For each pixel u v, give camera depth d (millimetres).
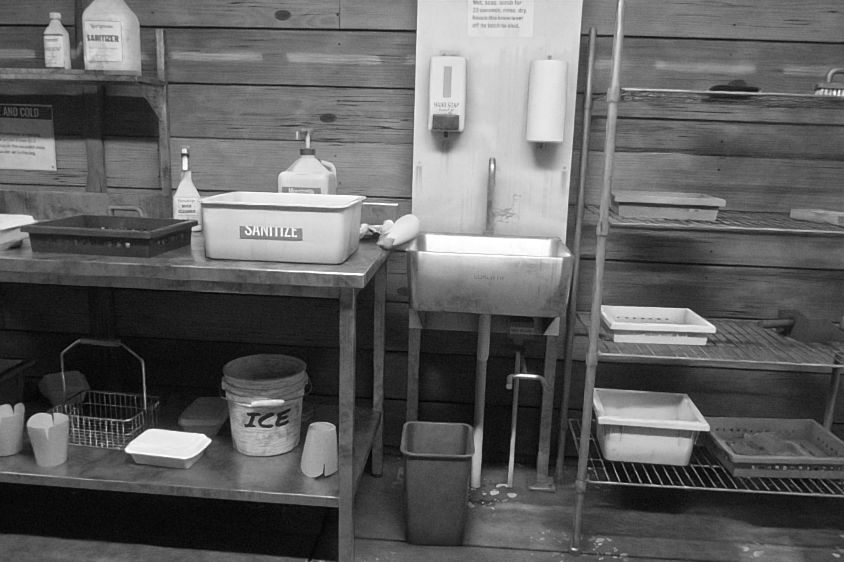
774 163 2262
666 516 2229
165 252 1824
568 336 2315
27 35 2360
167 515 2140
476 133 2171
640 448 2055
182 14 2308
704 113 2247
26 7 2341
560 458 2404
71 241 1755
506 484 2408
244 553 1962
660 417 2236
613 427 2045
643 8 2197
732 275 2347
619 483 1947
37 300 2557
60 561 1890
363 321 2478
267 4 2281
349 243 1814
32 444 1892
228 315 2512
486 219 2191
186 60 2338
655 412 2235
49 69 2068
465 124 2168
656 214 1932
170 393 2592
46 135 2424
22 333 2589
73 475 1864
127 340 2562
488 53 2119
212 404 2218
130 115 2390
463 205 2220
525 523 2165
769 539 2110
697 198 1905
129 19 2089
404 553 1989
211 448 2055
